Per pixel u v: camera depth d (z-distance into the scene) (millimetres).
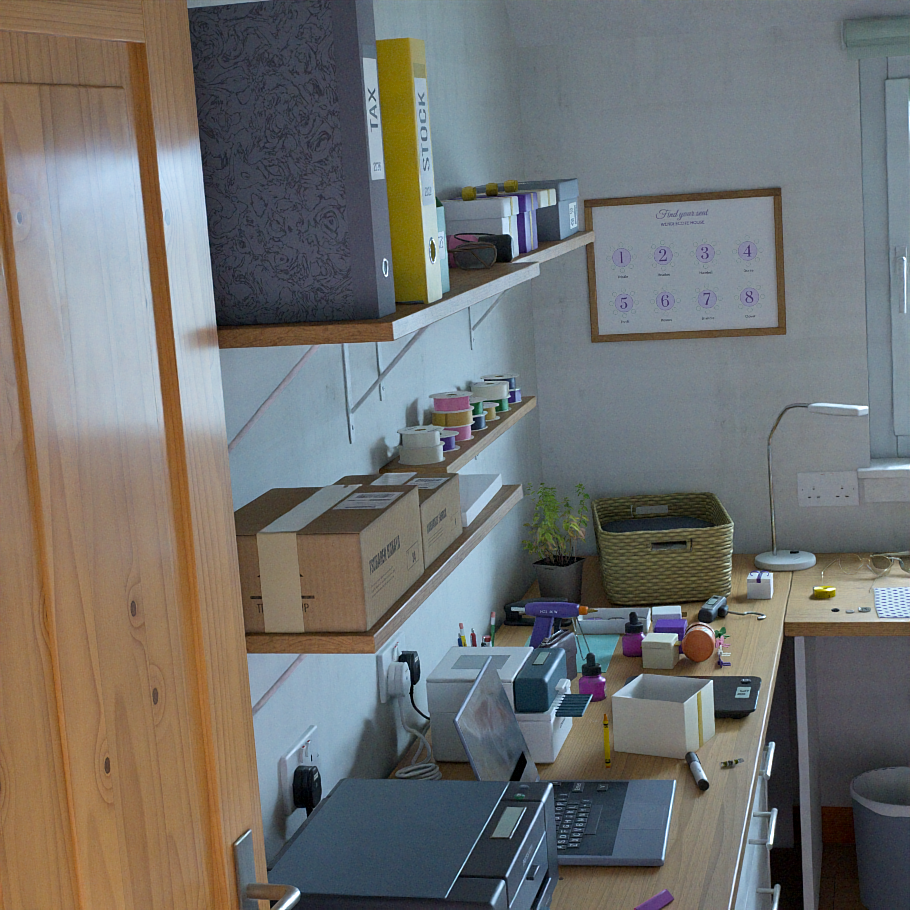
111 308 1562
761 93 4085
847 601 3761
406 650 3098
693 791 2732
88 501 1513
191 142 1724
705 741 2943
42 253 1444
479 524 2557
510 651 3034
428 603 3255
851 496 4196
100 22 1542
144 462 1620
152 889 1618
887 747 4297
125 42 1605
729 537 3822
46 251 1451
